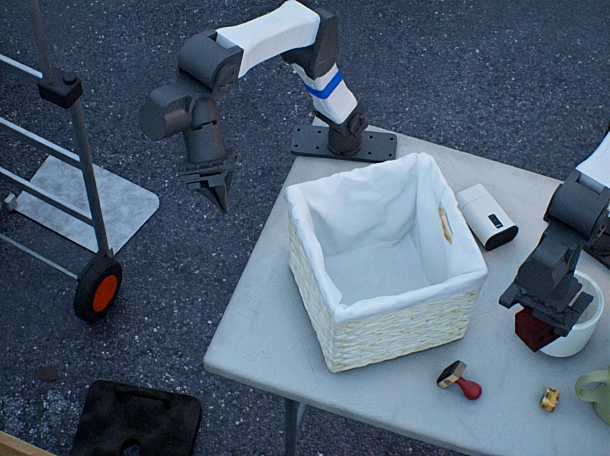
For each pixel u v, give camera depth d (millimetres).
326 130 2112
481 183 2056
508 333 1866
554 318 1558
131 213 2910
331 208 1812
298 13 1661
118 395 2547
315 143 2093
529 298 1575
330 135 2058
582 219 1461
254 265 1942
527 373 1821
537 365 1830
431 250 1860
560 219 1489
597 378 1699
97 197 2537
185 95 1532
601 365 1830
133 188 2959
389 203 1874
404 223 1899
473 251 1719
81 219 2647
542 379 1814
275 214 2007
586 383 1707
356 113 1979
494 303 1902
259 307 1892
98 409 2552
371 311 1655
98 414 2545
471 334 1865
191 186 1587
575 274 1805
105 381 2597
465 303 1751
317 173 2064
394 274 1916
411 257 1922
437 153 2097
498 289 1919
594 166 1495
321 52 1711
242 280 1925
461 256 1739
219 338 1855
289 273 1933
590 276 1936
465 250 1734
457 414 1776
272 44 1623
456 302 1735
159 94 1517
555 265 1449
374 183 1827
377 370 1823
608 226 1853
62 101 2220
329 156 2080
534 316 1570
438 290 1674
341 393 1797
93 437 2509
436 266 1859
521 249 1969
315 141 2096
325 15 1668
